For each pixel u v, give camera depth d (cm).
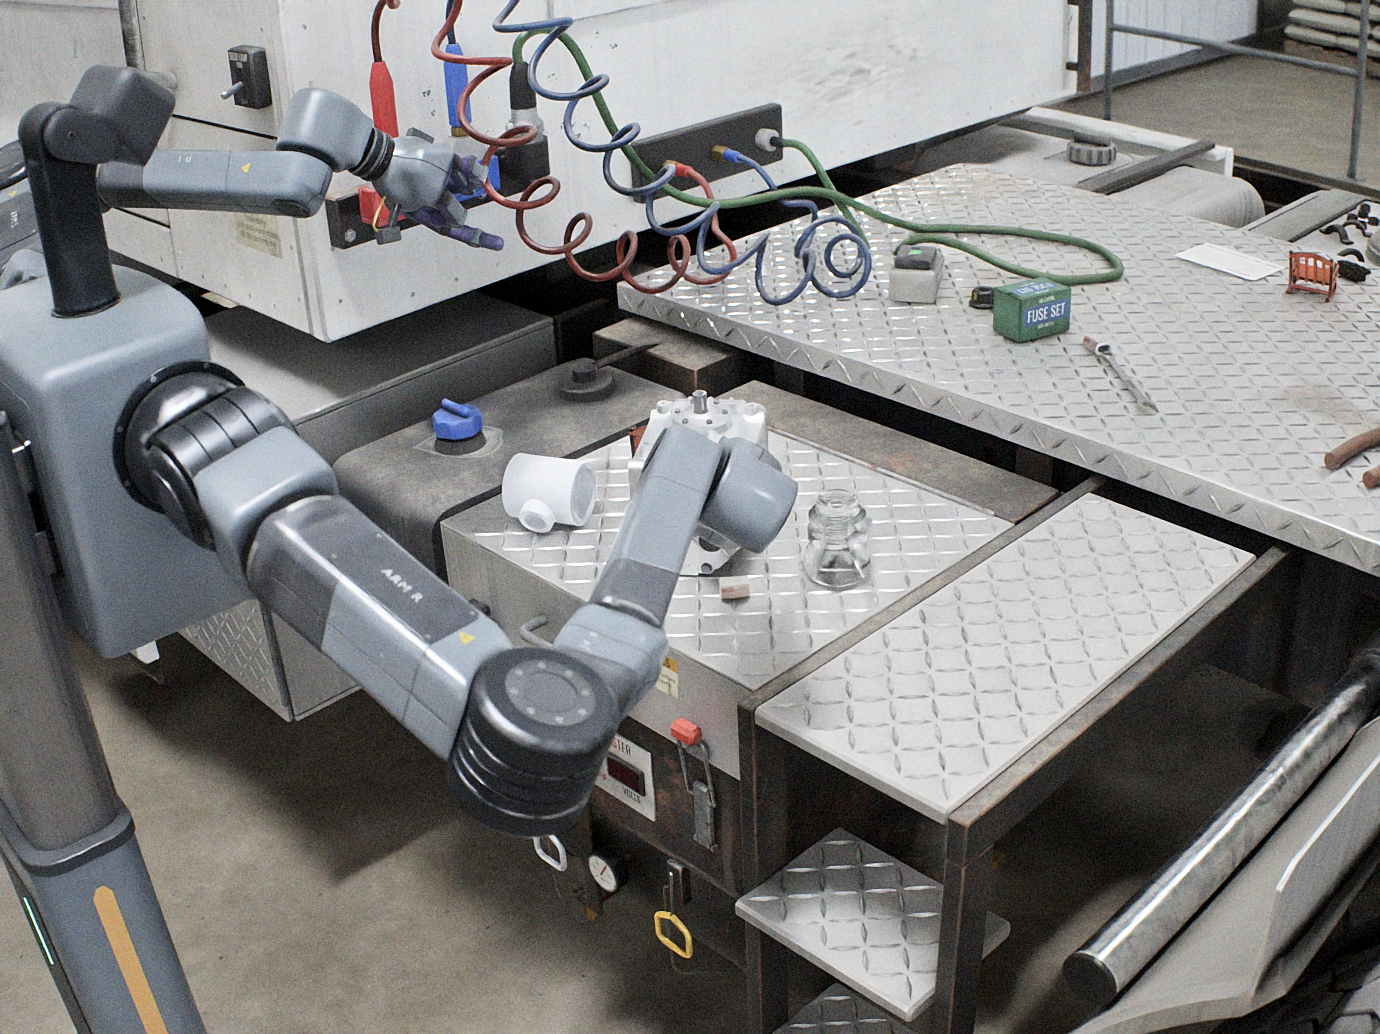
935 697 157.4
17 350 120.5
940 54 303.4
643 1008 250.0
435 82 220.7
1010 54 320.7
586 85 211.9
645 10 244.5
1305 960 110.5
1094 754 155.8
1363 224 286.6
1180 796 289.7
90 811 135.4
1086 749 153.8
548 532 200.0
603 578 121.2
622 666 110.8
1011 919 263.6
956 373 215.3
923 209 283.6
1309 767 155.6
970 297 241.6
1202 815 284.1
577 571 191.0
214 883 280.6
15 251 155.8
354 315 225.3
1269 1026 128.1
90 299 125.9
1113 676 159.0
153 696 337.2
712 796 180.4
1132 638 164.8
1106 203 284.7
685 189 261.6
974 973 153.6
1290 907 108.4
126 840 137.6
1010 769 146.8
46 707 128.6
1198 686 321.4
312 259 217.0
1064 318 225.5
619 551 122.6
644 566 121.7
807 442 218.9
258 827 295.3
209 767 313.2
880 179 312.0
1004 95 324.0
